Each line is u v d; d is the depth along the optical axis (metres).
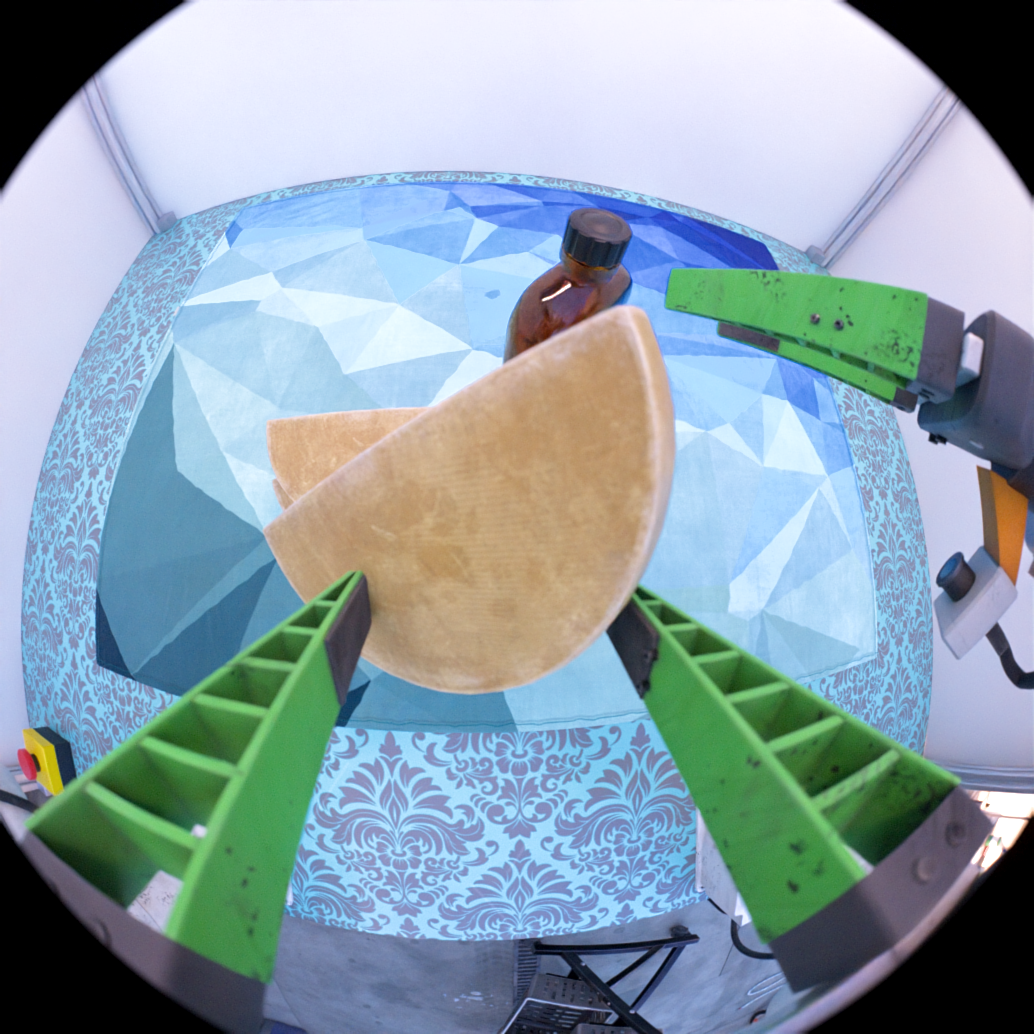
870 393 0.138
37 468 0.268
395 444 0.083
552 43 0.256
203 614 0.277
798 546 0.356
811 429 0.402
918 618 0.353
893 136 0.208
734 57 0.219
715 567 0.339
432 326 0.378
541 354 0.064
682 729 0.063
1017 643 0.181
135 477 0.299
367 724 0.273
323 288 0.382
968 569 0.077
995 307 0.194
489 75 0.309
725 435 0.380
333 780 0.255
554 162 0.460
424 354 0.367
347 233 0.412
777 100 0.263
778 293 0.094
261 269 0.386
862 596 0.350
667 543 0.340
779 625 0.330
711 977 0.708
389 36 0.226
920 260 0.312
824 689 0.316
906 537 0.385
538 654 0.083
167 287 0.372
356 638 0.088
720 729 0.051
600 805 0.272
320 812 0.244
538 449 0.069
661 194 0.500
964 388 0.054
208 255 0.392
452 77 0.309
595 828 0.265
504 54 0.275
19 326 0.177
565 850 0.256
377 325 0.372
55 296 0.232
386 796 0.257
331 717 0.068
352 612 0.086
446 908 0.227
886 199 0.323
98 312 0.342
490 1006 0.654
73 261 0.242
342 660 0.076
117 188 0.260
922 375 0.058
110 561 0.271
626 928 0.841
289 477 0.215
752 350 0.423
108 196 0.250
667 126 0.369
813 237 0.501
